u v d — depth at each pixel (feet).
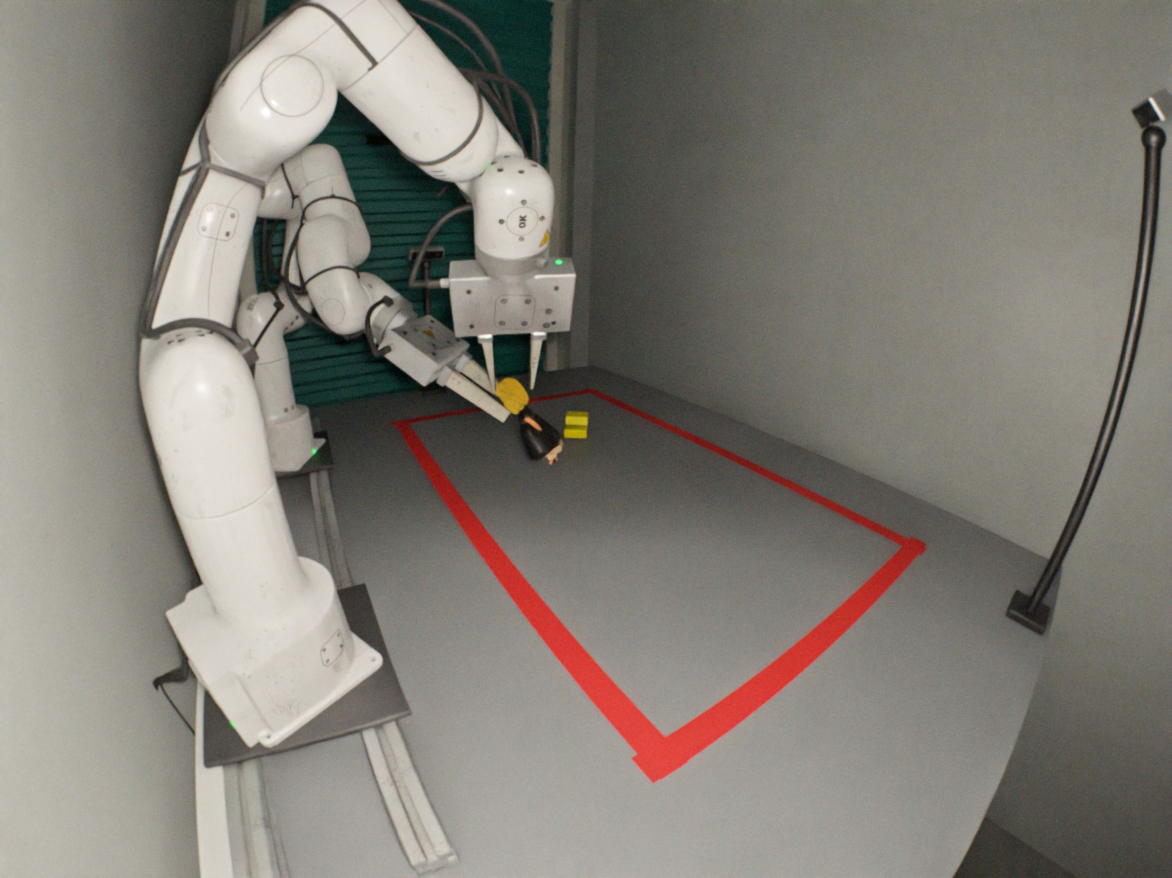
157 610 1.081
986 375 2.253
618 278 5.190
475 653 1.355
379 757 0.879
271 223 3.742
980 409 2.325
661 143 4.150
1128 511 1.505
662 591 1.670
